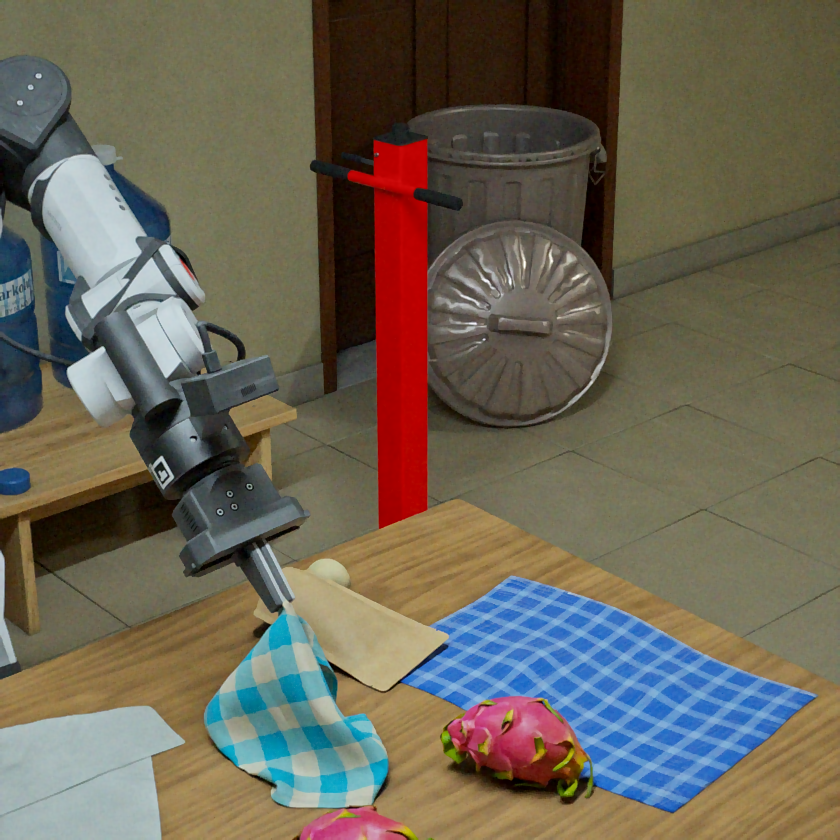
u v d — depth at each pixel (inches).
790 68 213.16
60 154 77.47
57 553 149.30
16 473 133.32
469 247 167.67
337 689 66.43
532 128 183.27
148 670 70.41
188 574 63.00
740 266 214.35
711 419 173.83
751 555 148.83
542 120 182.44
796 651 135.12
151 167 157.85
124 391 64.47
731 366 186.01
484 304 166.90
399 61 182.99
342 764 63.65
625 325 196.73
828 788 63.30
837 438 169.90
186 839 60.72
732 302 203.20
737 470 163.57
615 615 74.09
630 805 62.41
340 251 185.48
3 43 144.88
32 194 77.55
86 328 73.88
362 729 66.07
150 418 63.62
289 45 163.73
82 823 61.45
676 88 200.74
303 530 152.99
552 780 63.75
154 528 153.34
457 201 113.35
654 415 174.72
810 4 212.00
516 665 70.16
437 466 164.38
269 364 61.50
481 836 60.85
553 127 181.95
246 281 168.70
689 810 62.15
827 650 135.24
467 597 75.58
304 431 171.43
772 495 158.90
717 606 141.24
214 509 63.15
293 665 63.09
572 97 197.54
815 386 181.20
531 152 167.47
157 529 153.18
